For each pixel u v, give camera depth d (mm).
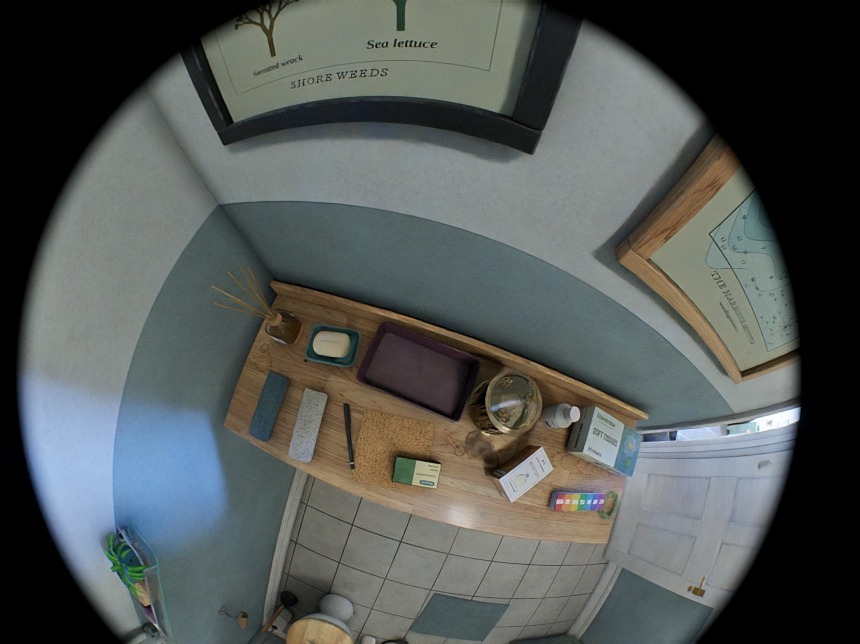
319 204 278
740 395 158
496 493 475
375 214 279
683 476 698
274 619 776
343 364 526
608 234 168
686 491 633
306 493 1246
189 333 350
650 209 109
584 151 105
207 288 361
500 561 1149
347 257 399
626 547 920
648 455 1101
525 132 105
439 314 499
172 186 172
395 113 120
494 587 1100
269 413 466
